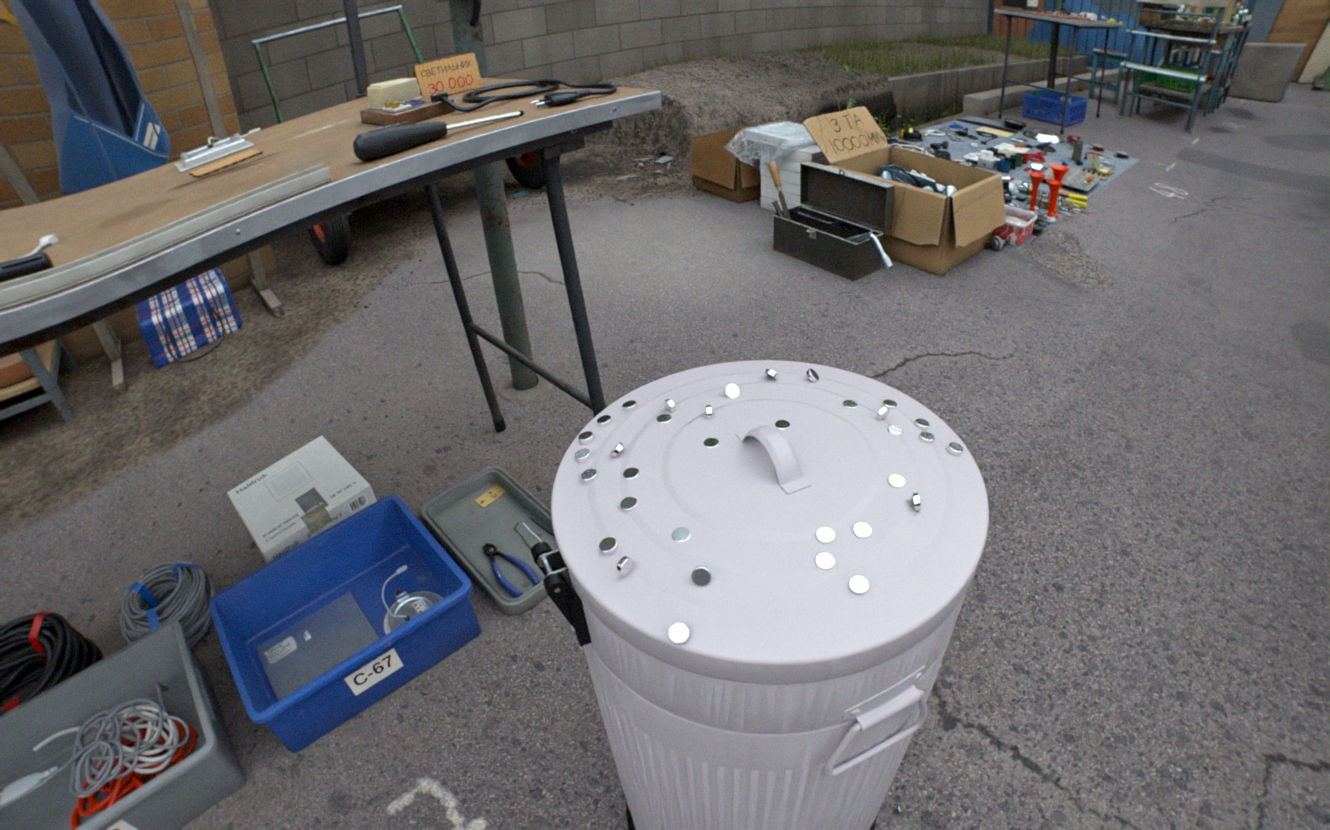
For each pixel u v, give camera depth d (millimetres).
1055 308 1865
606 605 405
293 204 546
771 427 480
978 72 5180
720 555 418
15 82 1601
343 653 1014
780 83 3534
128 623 975
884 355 1686
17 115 1627
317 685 840
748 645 374
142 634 955
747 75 3643
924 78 4612
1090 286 1992
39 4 1424
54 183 1740
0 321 402
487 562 1189
